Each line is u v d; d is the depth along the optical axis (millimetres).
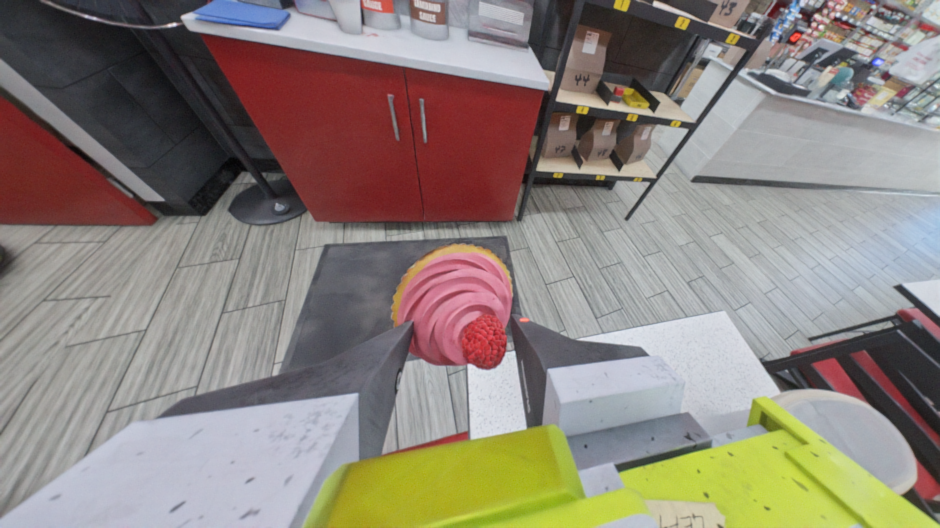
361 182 1096
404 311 122
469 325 110
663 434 66
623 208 1999
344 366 73
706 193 2470
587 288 1433
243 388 61
